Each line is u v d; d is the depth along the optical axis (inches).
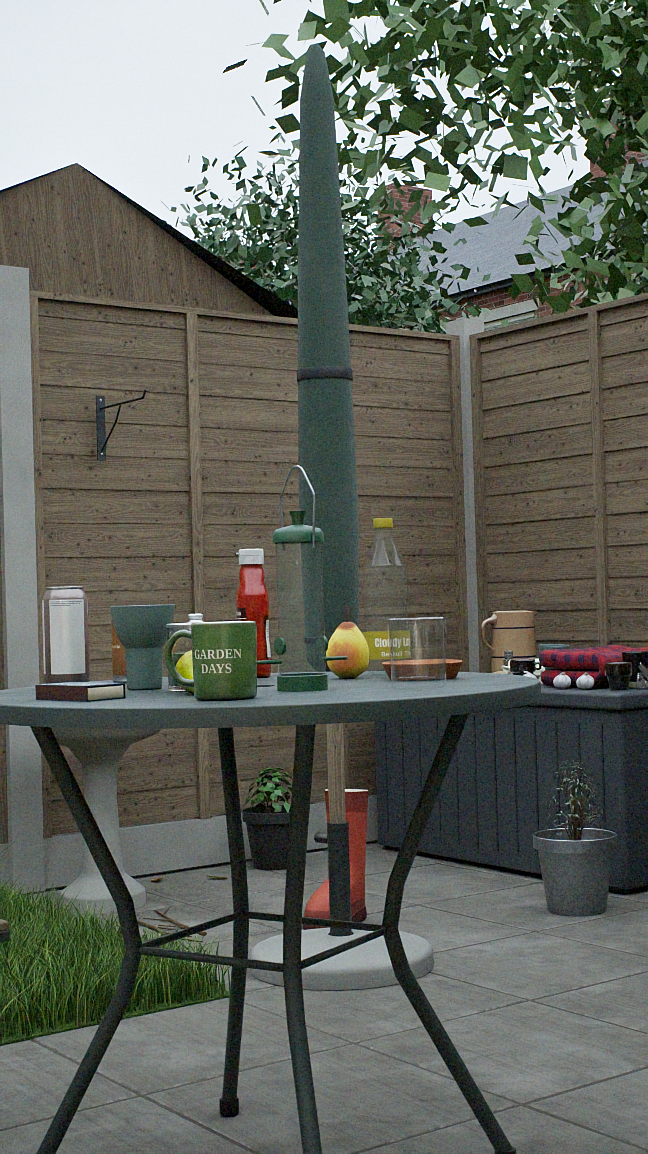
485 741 182.51
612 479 197.51
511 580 213.28
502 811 180.26
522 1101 98.94
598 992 125.37
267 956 132.98
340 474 134.77
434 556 216.01
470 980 130.52
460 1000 123.99
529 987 127.57
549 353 206.83
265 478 199.27
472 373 218.46
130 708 70.20
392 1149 90.87
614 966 133.81
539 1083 102.43
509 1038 112.97
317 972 128.68
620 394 196.46
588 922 152.13
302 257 136.16
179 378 191.97
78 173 209.29
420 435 214.98
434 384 216.87
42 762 178.73
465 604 218.33
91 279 213.44
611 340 197.58
